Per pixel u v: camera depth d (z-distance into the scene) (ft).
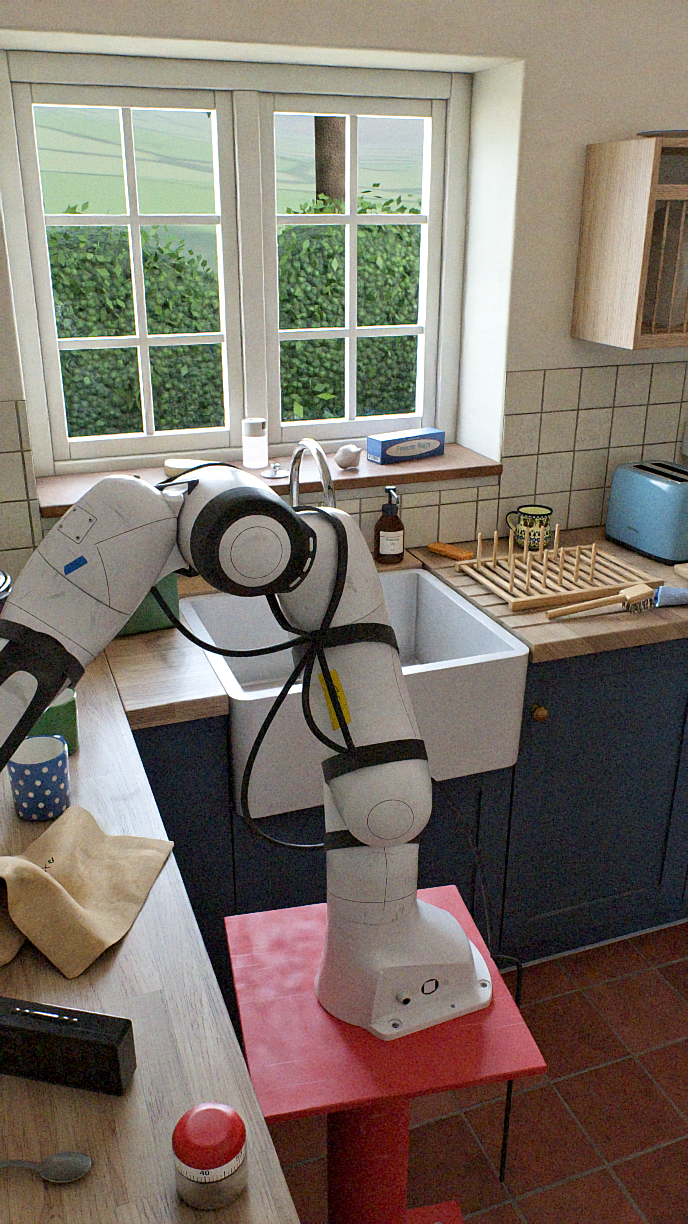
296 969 4.188
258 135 7.179
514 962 4.208
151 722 5.456
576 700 6.683
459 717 6.144
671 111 7.385
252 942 4.342
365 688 3.360
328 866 3.814
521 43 6.818
